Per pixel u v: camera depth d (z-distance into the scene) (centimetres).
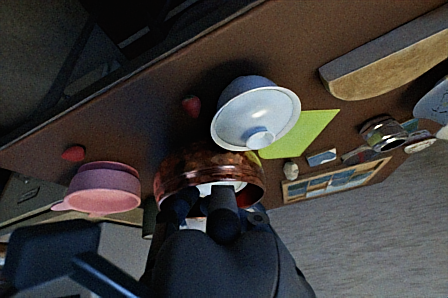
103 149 28.9
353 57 20.1
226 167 22.3
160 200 24.3
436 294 53.4
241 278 8.6
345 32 18.8
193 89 21.9
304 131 32.3
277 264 8.7
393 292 56.9
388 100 28.7
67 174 33.4
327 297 62.3
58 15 69.1
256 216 17.4
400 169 70.1
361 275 61.4
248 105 16.8
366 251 63.6
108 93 20.9
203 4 36.2
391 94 27.6
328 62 21.4
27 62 81.1
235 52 18.9
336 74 20.3
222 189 15.3
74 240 7.0
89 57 83.0
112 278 7.4
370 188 71.2
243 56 19.4
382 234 63.9
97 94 21.0
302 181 50.3
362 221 67.7
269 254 9.0
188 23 37.7
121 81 20.1
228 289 8.2
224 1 36.1
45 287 51.2
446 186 62.9
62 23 71.3
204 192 29.8
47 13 68.2
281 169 44.9
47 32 73.0
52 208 31.2
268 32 17.7
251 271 8.6
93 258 7.4
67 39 76.0
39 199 50.7
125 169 33.8
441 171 65.1
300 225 75.0
